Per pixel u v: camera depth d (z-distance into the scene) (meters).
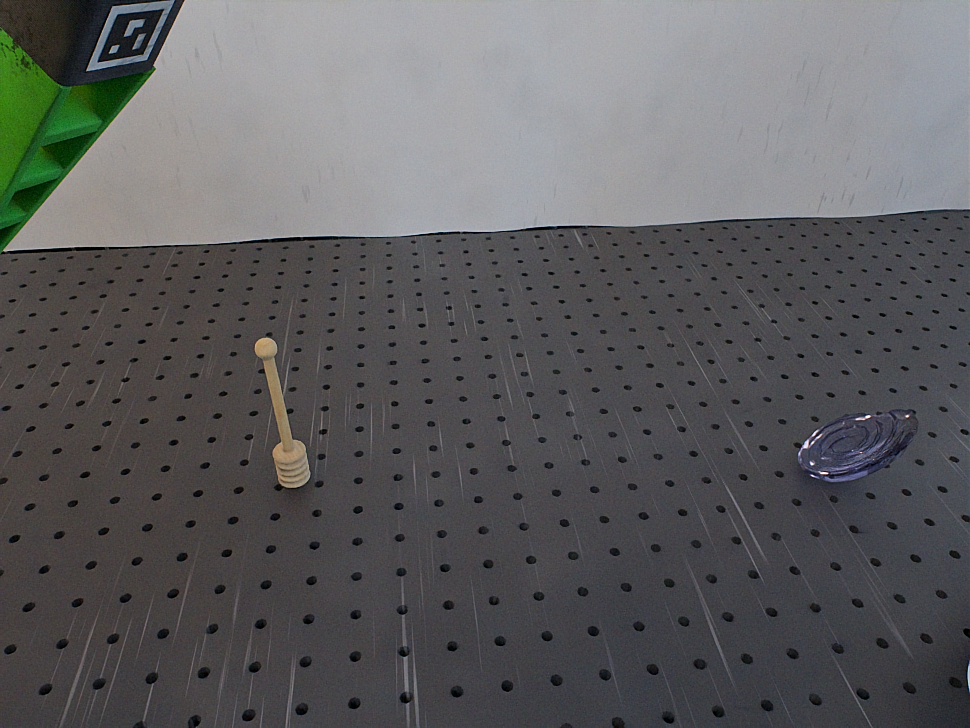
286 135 0.675
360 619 0.394
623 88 0.682
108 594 0.404
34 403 0.530
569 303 0.649
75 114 0.149
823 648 0.385
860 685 0.369
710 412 0.534
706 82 0.690
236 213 0.712
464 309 0.638
